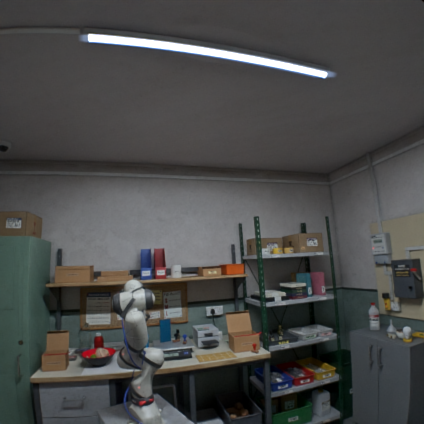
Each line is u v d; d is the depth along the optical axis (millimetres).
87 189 2311
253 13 973
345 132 2021
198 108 1640
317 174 3001
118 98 1486
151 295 1334
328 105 1645
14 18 859
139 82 1363
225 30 1057
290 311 2599
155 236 2391
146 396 1279
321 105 1645
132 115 1674
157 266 2291
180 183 2549
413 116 1754
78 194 2283
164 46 1068
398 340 1766
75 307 2108
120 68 1245
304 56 1215
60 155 2188
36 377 1418
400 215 2125
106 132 1867
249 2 922
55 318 2050
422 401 1560
